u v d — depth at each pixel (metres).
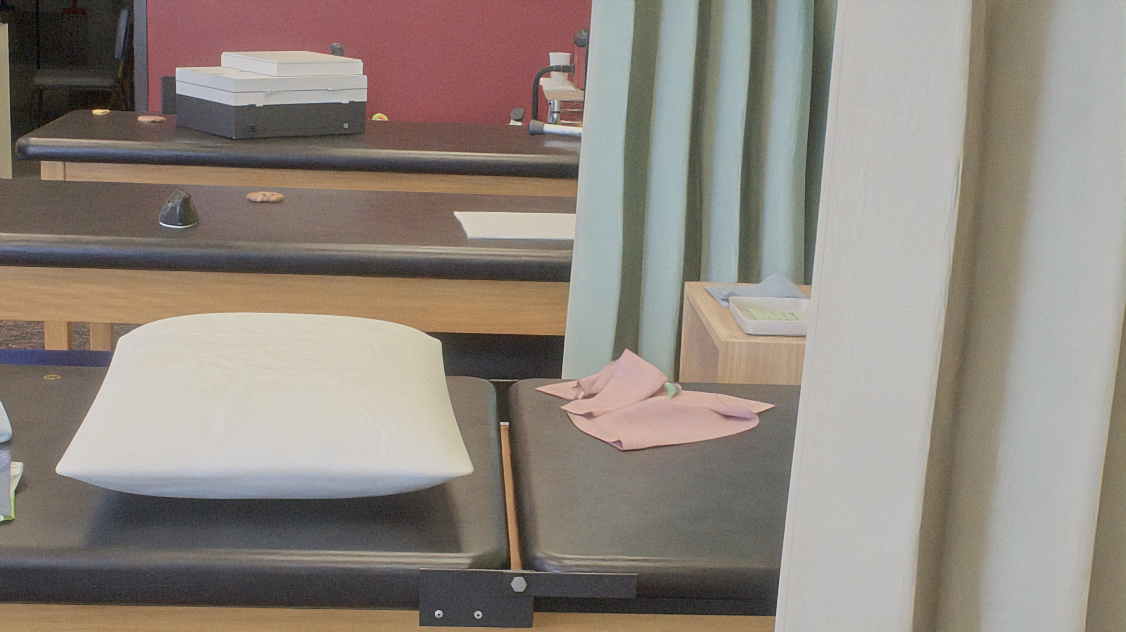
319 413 1.914
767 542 1.904
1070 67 1.088
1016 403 1.144
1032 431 1.130
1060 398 1.107
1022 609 1.148
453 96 8.071
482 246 3.548
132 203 3.863
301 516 1.921
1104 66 1.060
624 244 3.298
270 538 1.855
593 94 3.137
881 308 1.120
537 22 8.021
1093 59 1.067
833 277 1.157
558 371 4.002
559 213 3.969
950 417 1.318
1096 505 1.100
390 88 8.047
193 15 7.928
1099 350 1.081
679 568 1.844
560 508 1.988
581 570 1.836
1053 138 1.105
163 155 4.885
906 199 1.096
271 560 1.816
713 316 2.800
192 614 1.864
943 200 1.072
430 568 1.825
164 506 1.934
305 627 1.874
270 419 1.900
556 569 1.837
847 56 1.134
